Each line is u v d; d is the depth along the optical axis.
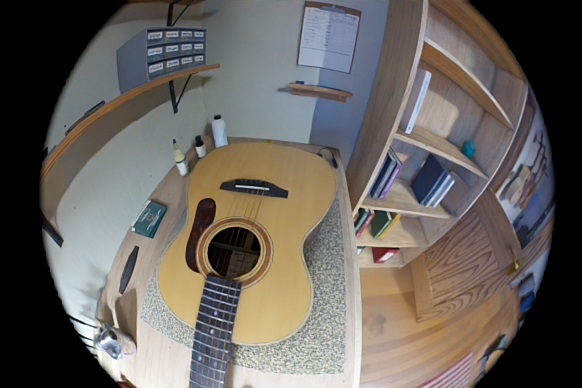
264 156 0.436
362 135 0.678
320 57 0.505
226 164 0.401
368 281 1.164
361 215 0.833
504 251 0.319
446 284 0.743
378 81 0.493
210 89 0.621
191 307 0.178
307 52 0.494
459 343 0.543
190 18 0.277
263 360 0.193
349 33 0.407
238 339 0.162
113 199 0.265
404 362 0.616
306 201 0.346
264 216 0.310
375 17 0.326
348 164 0.864
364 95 0.607
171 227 0.365
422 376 0.446
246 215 0.307
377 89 0.509
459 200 0.637
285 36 0.450
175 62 0.254
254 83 0.611
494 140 0.380
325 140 0.800
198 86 0.573
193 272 0.217
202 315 0.171
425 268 1.032
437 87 0.455
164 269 0.206
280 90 0.634
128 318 0.158
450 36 0.228
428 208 0.717
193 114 0.613
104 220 0.226
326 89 0.558
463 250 0.683
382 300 1.043
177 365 0.136
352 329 0.253
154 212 0.366
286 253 0.266
